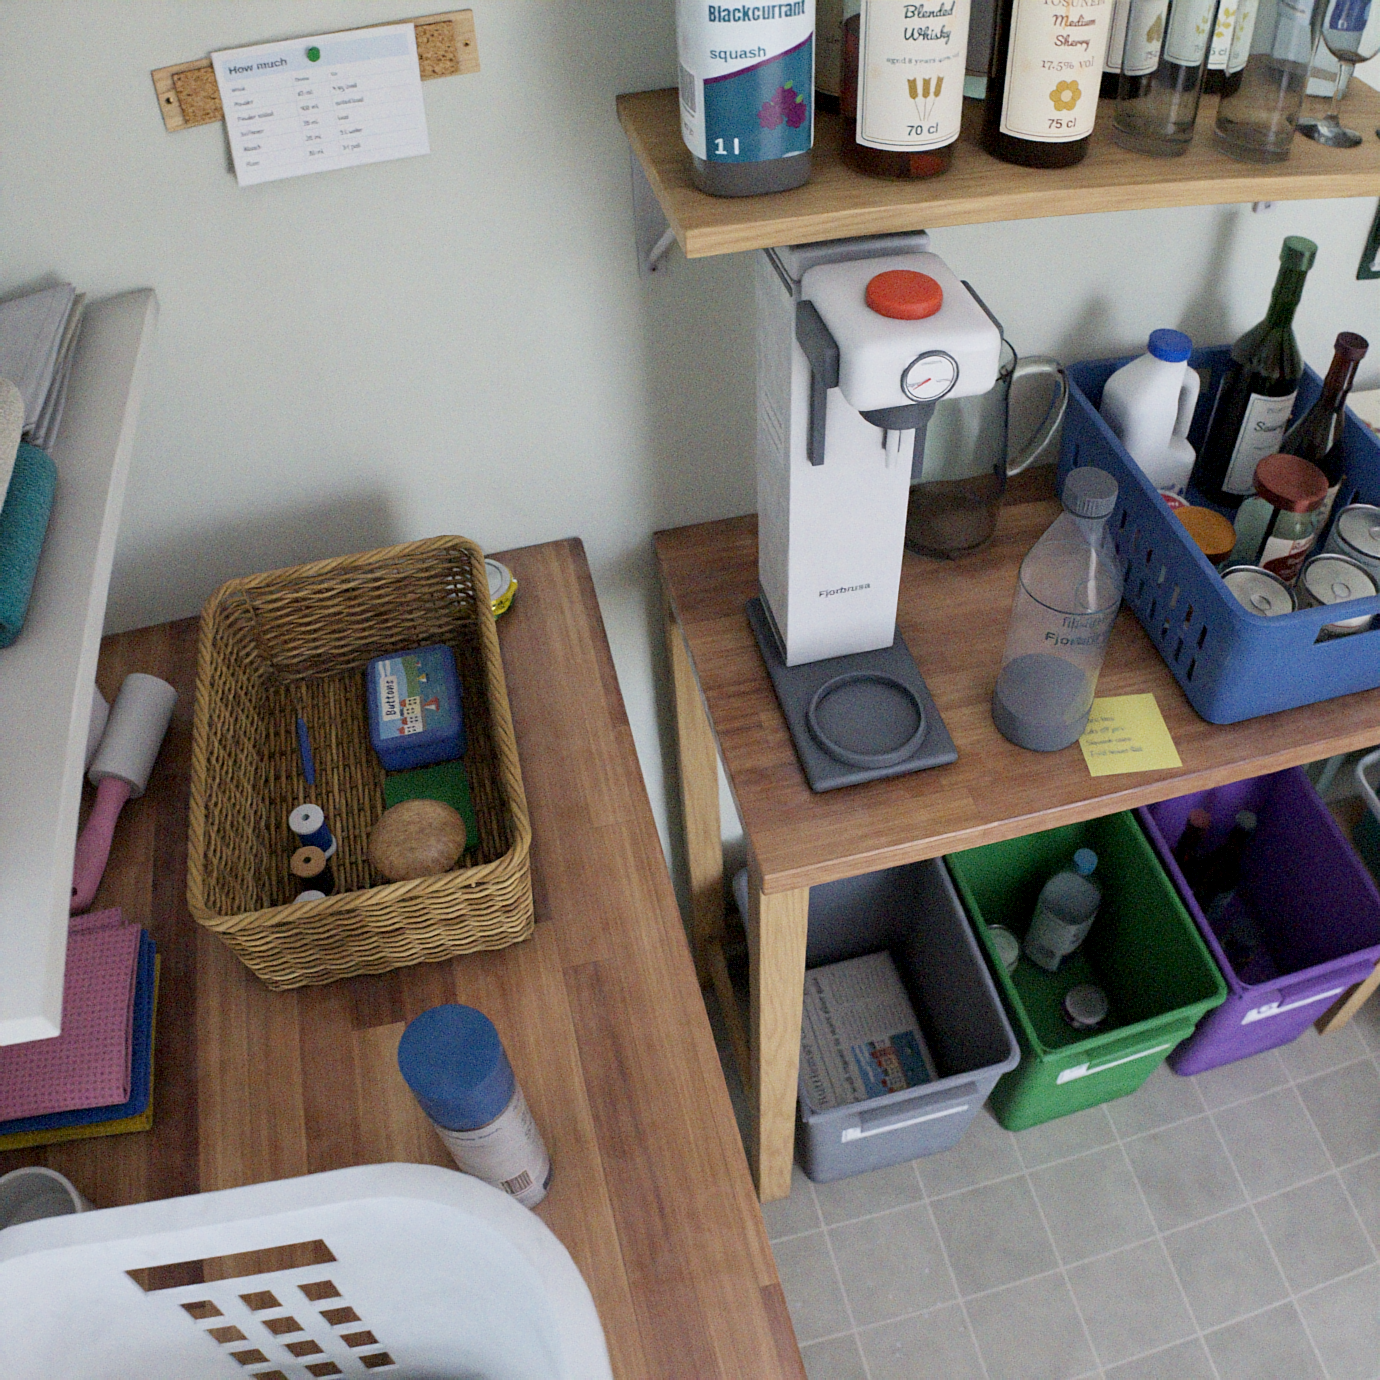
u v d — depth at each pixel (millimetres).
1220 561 1044
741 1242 770
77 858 951
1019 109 755
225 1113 832
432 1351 672
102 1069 797
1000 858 1764
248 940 817
